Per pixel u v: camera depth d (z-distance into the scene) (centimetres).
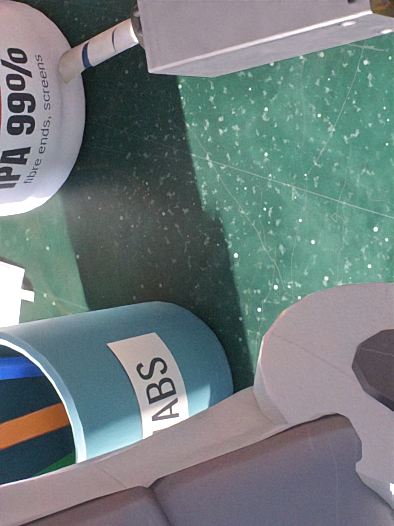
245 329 28.2
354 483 5.8
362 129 25.6
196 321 28.5
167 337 26.9
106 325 25.9
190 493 5.5
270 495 5.6
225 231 28.2
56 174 30.1
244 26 23.6
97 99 30.2
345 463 5.8
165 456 6.2
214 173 28.2
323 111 26.1
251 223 27.7
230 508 5.5
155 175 29.3
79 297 31.5
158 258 29.6
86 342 24.6
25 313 32.9
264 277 27.7
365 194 25.7
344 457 5.9
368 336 6.9
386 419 6.2
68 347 24.0
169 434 6.4
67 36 30.6
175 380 26.1
